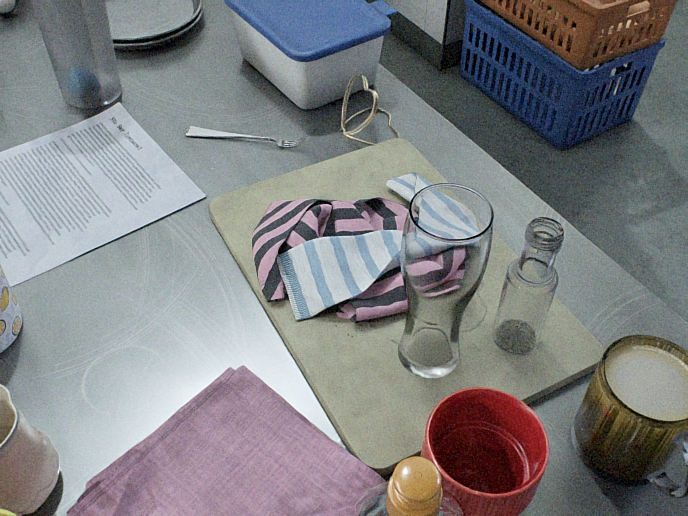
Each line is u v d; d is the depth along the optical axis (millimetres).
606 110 2333
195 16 1045
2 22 1074
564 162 2307
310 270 704
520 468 550
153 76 986
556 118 2297
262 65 970
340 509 573
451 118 2454
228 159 871
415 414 625
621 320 716
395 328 687
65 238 777
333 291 691
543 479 602
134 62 1008
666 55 2739
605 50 2131
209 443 614
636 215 2148
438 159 877
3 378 660
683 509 586
